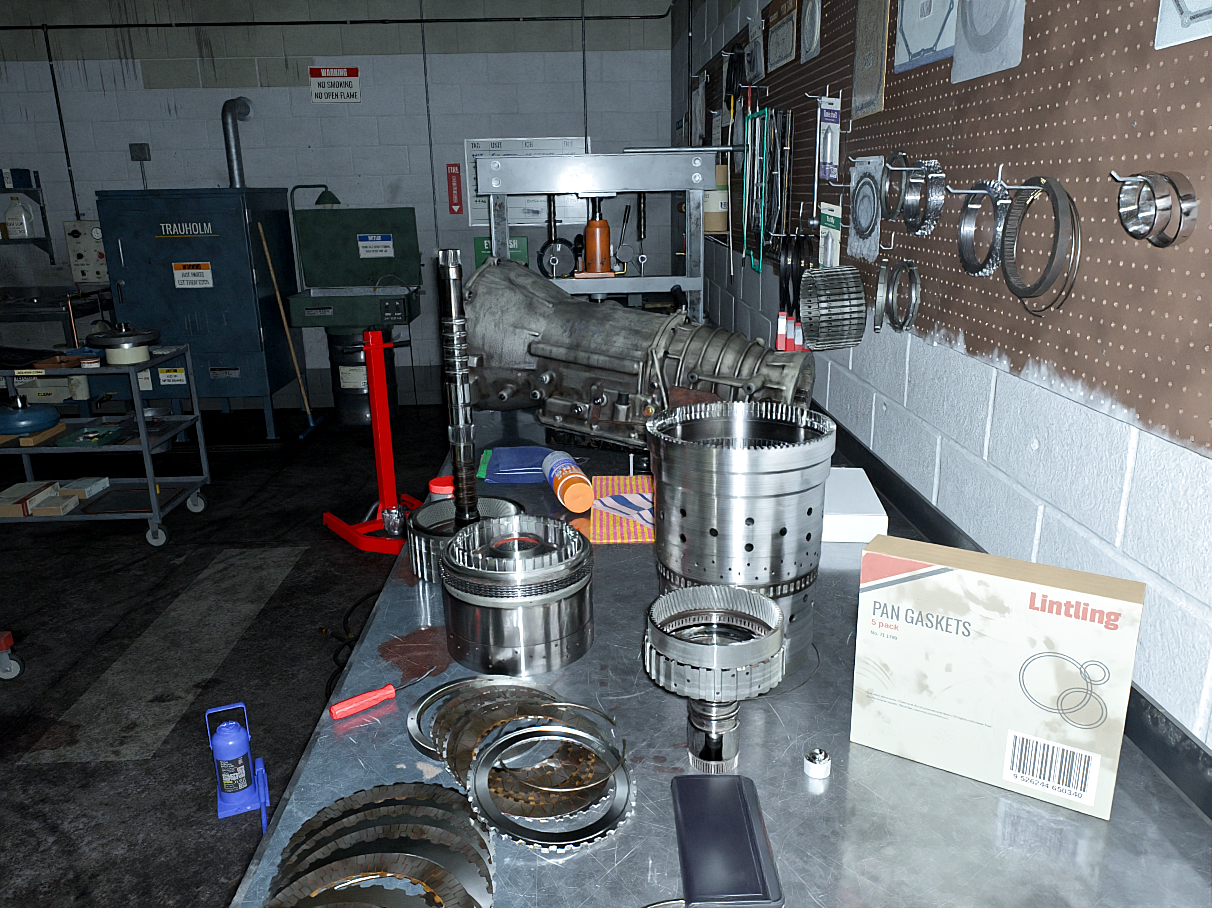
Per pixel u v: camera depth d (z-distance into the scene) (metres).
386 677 1.361
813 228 2.491
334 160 6.554
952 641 1.072
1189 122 0.994
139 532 4.493
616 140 6.579
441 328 6.805
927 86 1.725
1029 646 1.024
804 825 1.028
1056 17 1.260
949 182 1.637
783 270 2.593
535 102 6.487
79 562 4.138
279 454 5.793
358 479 5.253
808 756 1.113
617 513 2.005
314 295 6.691
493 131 6.533
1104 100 1.151
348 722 1.247
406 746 1.190
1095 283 1.183
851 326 2.121
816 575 1.335
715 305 4.687
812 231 2.598
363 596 3.727
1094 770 1.019
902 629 1.103
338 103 6.444
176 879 2.203
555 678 1.348
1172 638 1.095
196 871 2.227
